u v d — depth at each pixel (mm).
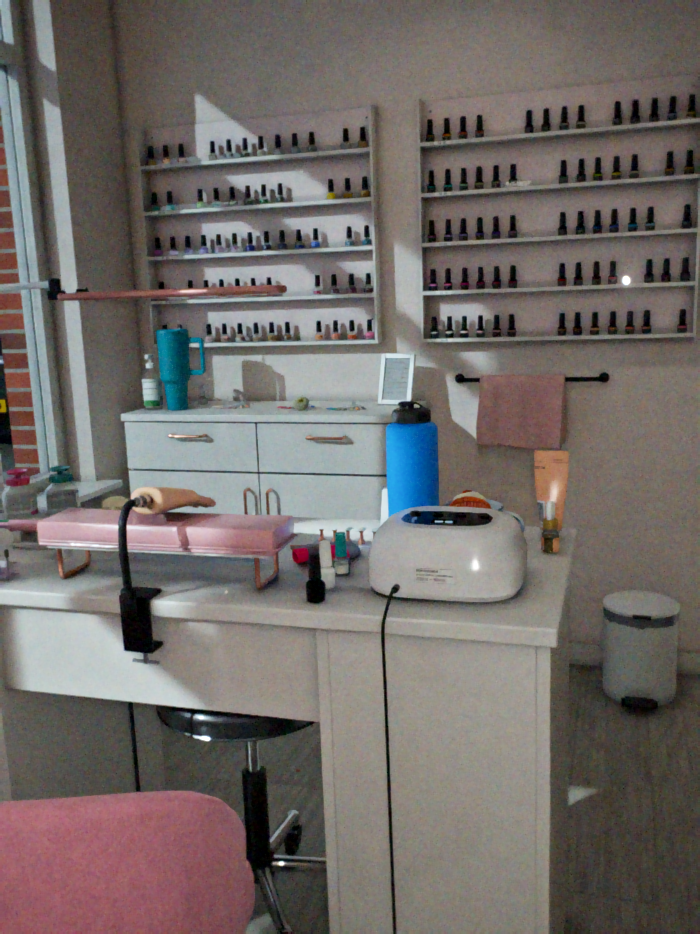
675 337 2606
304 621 1217
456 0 2598
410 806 1243
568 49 2538
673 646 2563
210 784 2245
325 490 2644
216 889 915
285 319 2935
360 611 1207
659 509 2715
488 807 1209
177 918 862
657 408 2659
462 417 2835
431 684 1198
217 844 909
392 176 2749
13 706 1450
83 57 2755
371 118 2676
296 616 1219
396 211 2767
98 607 1311
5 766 1442
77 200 2738
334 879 1303
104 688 1376
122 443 3014
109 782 1732
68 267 2741
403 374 2758
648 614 2516
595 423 2720
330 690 1245
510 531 1248
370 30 2684
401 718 1221
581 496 2775
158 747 1915
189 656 1320
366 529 1625
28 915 763
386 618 1182
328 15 2710
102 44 2852
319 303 2891
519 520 1473
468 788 1212
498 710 1177
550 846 1215
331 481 2632
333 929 1321
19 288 1660
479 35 2599
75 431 2850
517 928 1233
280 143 2796
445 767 1216
